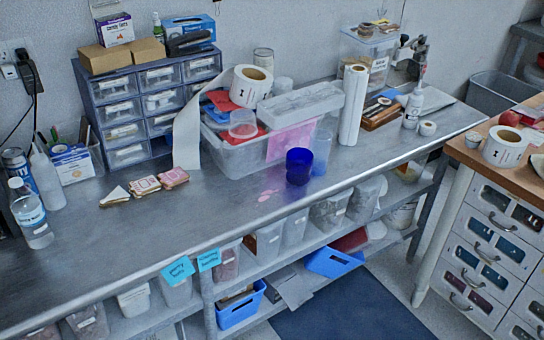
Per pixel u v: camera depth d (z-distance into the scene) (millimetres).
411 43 1870
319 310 2058
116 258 1117
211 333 1566
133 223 1213
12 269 1076
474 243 1658
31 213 1053
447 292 1870
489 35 2578
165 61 1287
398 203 1878
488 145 1466
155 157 1441
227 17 1535
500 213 1519
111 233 1181
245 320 1720
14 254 1112
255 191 1339
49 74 1303
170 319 1401
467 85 2756
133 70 1234
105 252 1130
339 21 1844
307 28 1767
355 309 2071
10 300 1010
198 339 1649
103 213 1237
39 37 1233
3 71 1197
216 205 1284
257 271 1547
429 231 2513
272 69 1609
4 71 1198
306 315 2034
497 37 2642
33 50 1239
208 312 1482
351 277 2213
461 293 1820
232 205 1287
